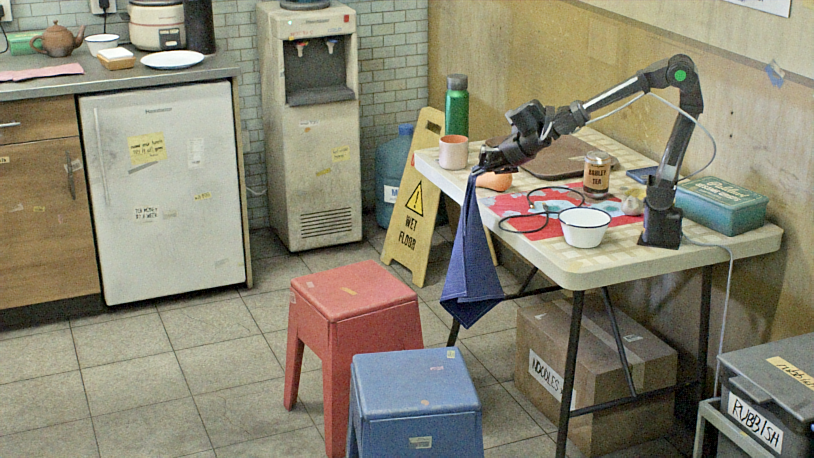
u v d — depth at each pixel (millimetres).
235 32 4063
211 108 3546
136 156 3507
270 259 4114
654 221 2395
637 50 2976
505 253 3999
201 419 3079
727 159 2679
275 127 4031
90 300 3704
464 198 2567
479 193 2737
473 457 2409
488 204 2663
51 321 3652
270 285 3900
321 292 2882
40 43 3696
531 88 3602
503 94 3808
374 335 2841
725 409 2315
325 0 3928
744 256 2458
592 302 3162
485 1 3827
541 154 3010
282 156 3999
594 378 2782
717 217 2477
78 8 3811
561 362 2932
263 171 4317
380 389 2417
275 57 3865
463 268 2572
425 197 3857
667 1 2810
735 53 2586
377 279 2955
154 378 3295
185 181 3605
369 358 2548
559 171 2877
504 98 3806
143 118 3470
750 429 2241
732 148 2653
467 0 3967
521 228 2516
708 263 2423
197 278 3754
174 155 3557
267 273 3996
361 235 4225
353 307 2798
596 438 2863
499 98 3844
